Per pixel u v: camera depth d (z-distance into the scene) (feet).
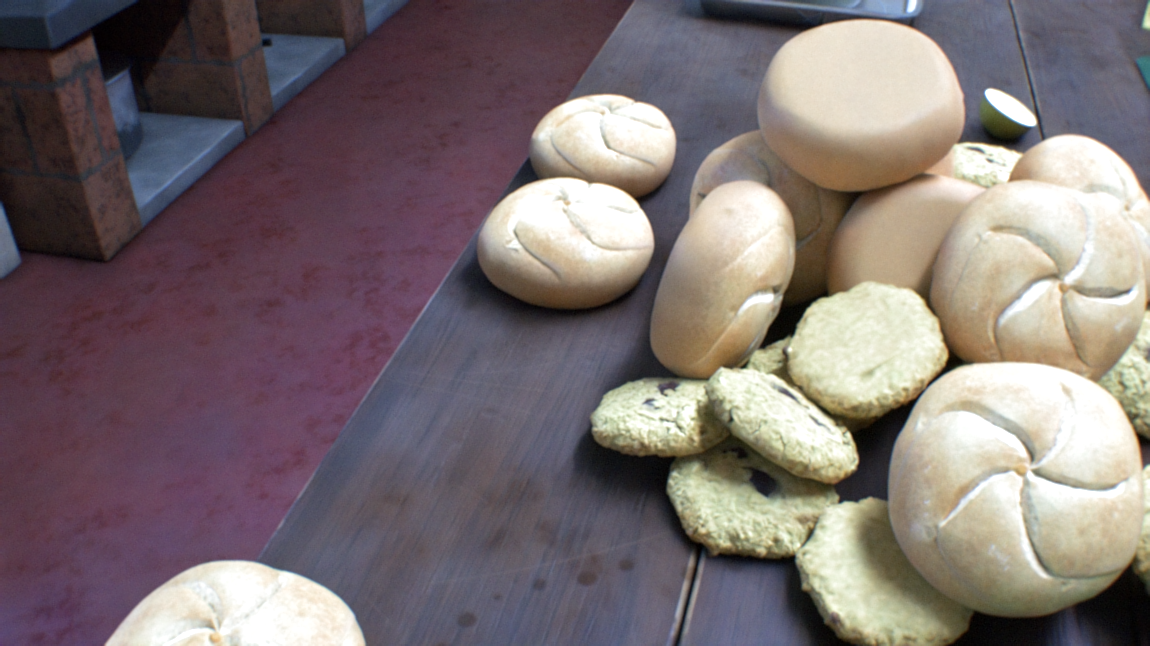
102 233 6.949
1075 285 1.430
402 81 9.469
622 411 1.529
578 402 1.697
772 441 1.387
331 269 6.920
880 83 1.581
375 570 1.415
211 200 7.741
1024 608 1.182
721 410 1.422
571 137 2.168
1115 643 1.273
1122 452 1.184
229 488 5.267
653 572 1.403
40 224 7.018
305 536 1.469
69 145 6.527
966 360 1.514
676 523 1.475
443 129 8.617
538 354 1.802
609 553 1.433
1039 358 1.441
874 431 1.623
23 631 4.513
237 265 6.990
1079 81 2.743
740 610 1.347
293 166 8.150
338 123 8.773
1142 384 1.568
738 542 1.404
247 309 6.564
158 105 8.635
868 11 2.946
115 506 5.164
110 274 6.941
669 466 1.572
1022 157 1.682
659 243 2.087
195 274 6.912
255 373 6.033
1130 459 1.188
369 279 6.811
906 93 1.560
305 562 1.430
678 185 2.280
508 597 1.374
